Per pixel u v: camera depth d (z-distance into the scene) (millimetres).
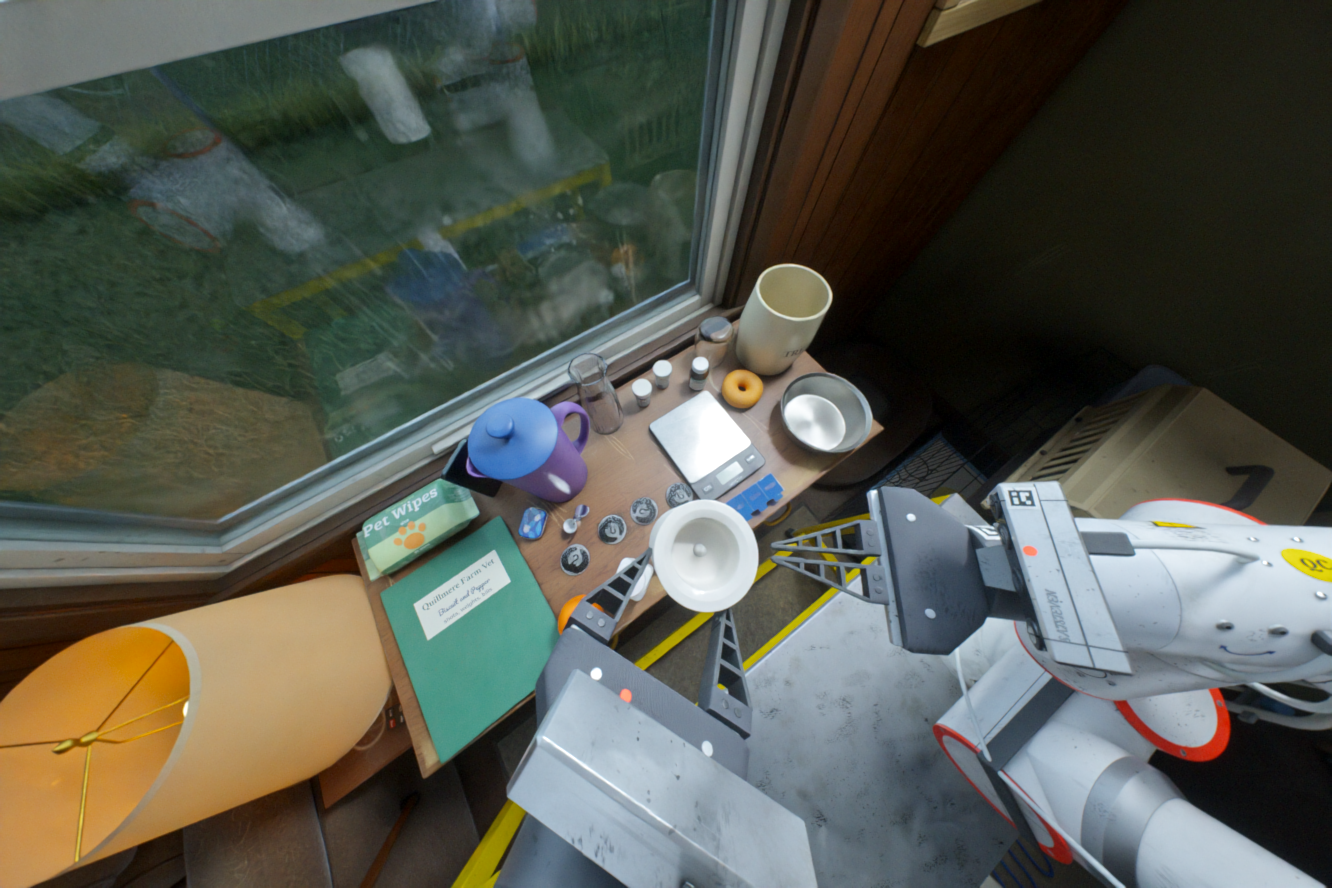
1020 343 1238
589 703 99
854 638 529
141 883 615
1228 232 793
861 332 1774
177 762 348
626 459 680
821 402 730
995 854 434
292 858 638
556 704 95
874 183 731
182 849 652
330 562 674
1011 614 200
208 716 371
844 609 545
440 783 992
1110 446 631
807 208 659
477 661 534
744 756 156
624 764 89
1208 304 866
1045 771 307
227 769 387
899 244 1138
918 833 442
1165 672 207
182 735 351
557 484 533
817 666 514
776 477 667
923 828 444
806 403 729
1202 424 624
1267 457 599
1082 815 281
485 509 639
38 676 377
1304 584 157
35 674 373
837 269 996
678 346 774
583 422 568
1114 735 318
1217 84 716
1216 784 1119
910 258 1347
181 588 519
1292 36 638
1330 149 661
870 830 443
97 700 434
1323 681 216
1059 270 1056
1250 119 707
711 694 179
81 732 421
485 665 532
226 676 393
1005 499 179
